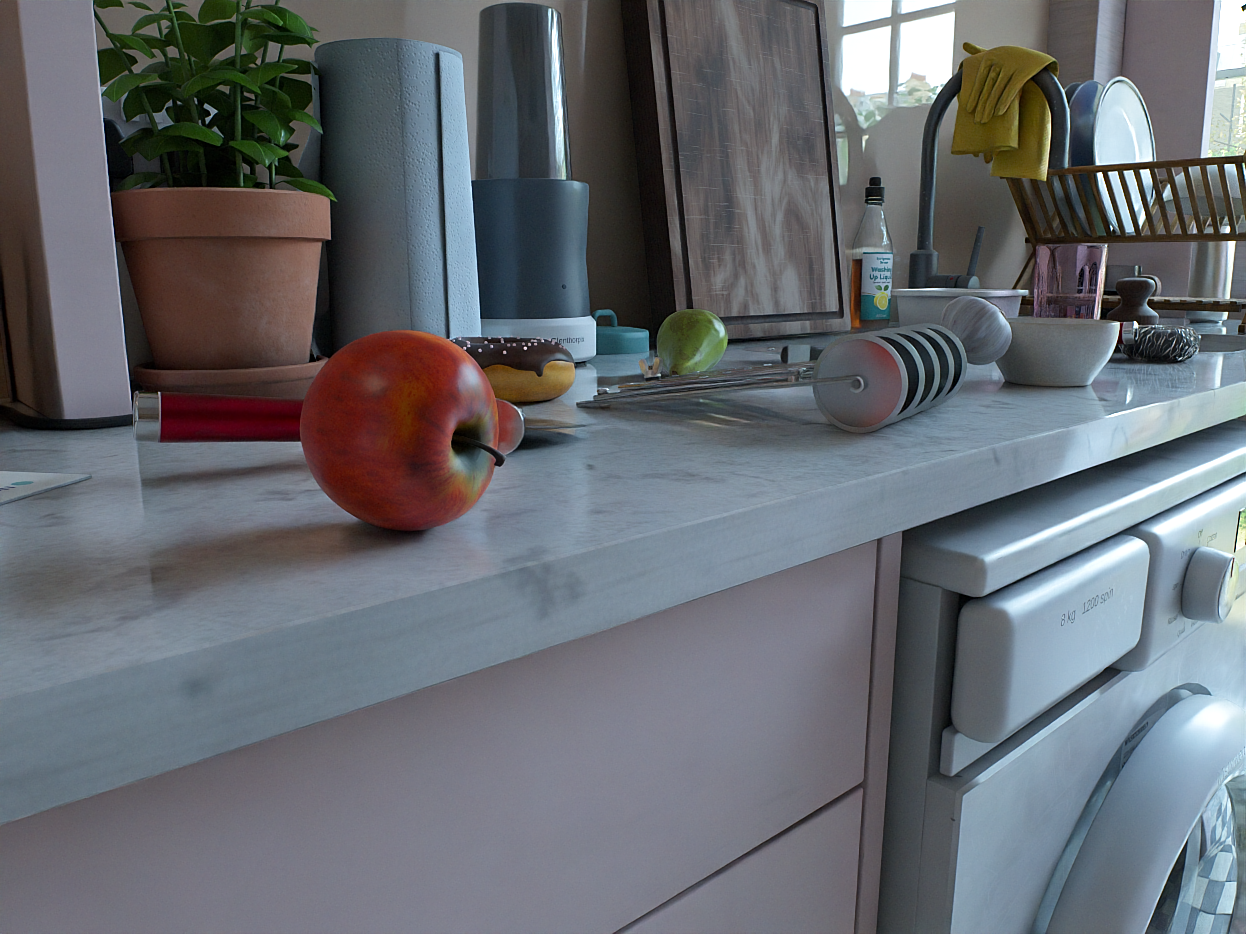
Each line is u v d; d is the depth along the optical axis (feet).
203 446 1.604
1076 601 1.657
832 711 1.490
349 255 2.345
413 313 2.371
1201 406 2.261
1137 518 1.920
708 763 1.300
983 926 1.731
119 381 1.858
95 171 1.772
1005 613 1.509
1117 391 2.270
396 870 0.980
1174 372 2.695
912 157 5.012
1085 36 5.644
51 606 0.828
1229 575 2.037
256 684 0.773
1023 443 1.638
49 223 1.735
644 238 3.616
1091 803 2.106
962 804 1.585
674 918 1.303
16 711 0.655
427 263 2.366
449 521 1.052
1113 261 6.090
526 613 0.953
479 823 1.045
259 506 1.187
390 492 0.980
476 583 0.907
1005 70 4.249
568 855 1.146
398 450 0.958
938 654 1.582
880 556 1.519
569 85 3.475
